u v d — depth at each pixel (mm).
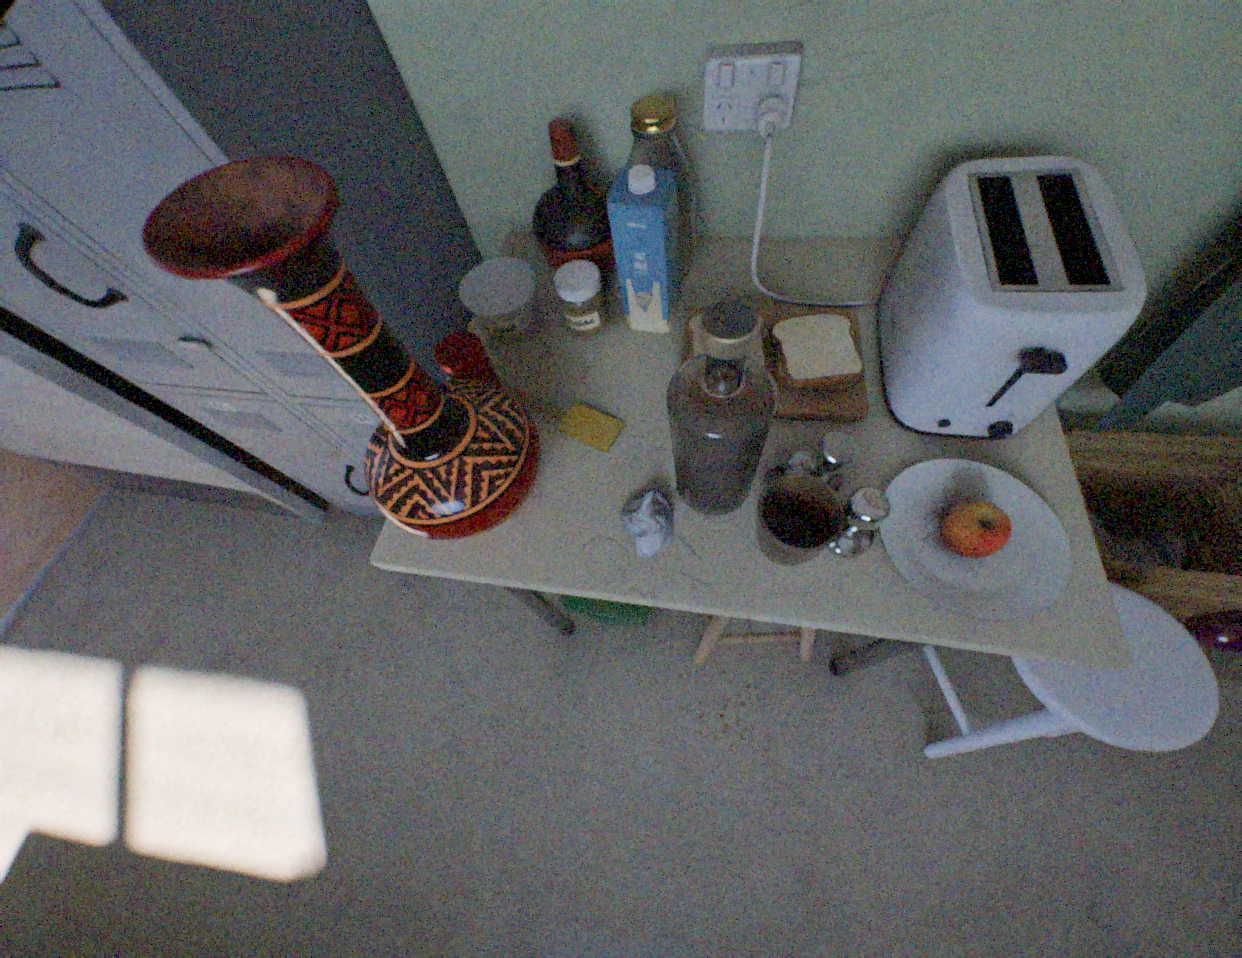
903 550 529
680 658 1210
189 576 1444
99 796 1196
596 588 552
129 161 492
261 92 497
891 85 607
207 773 1194
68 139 483
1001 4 538
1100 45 556
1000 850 990
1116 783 1025
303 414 918
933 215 538
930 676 1140
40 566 1506
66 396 932
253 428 999
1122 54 560
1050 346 455
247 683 1283
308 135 549
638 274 635
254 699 1262
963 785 1041
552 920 1001
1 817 1197
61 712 1297
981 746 914
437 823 1097
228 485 1285
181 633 1364
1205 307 751
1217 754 1035
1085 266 475
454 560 584
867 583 527
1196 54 552
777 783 1070
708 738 1123
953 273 479
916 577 511
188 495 1480
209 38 450
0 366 866
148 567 1471
